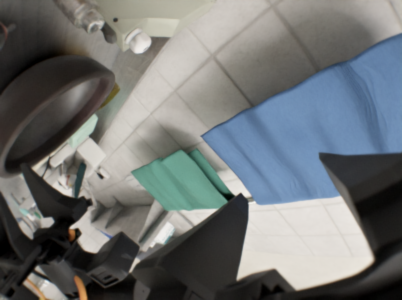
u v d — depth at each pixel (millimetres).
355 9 220
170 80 506
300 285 989
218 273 102
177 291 87
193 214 1008
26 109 194
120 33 201
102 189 1790
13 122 191
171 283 89
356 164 61
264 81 383
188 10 219
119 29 199
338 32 256
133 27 203
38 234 191
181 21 231
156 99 582
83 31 296
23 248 147
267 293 58
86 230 2257
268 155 370
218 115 503
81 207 239
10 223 150
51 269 179
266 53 343
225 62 398
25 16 168
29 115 195
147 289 217
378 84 191
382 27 212
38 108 200
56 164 756
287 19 285
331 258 658
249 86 407
